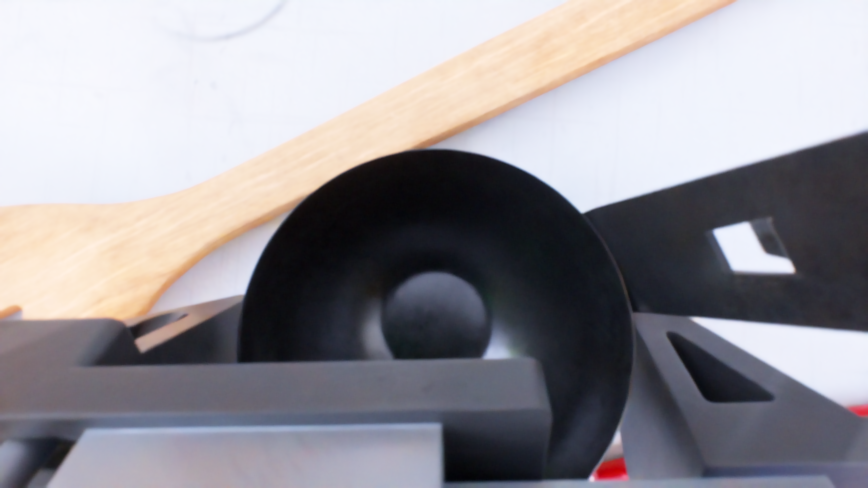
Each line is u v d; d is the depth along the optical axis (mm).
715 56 139
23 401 54
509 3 141
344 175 99
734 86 139
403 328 133
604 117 138
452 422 52
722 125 138
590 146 138
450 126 125
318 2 141
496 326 132
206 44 141
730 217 57
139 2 142
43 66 141
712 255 64
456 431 53
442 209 123
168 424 53
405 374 55
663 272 80
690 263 71
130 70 140
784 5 140
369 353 130
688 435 76
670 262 76
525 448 55
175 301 136
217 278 136
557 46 127
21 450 54
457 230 128
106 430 53
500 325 132
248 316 99
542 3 141
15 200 138
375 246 127
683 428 77
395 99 125
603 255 99
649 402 91
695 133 138
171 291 136
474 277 133
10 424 53
